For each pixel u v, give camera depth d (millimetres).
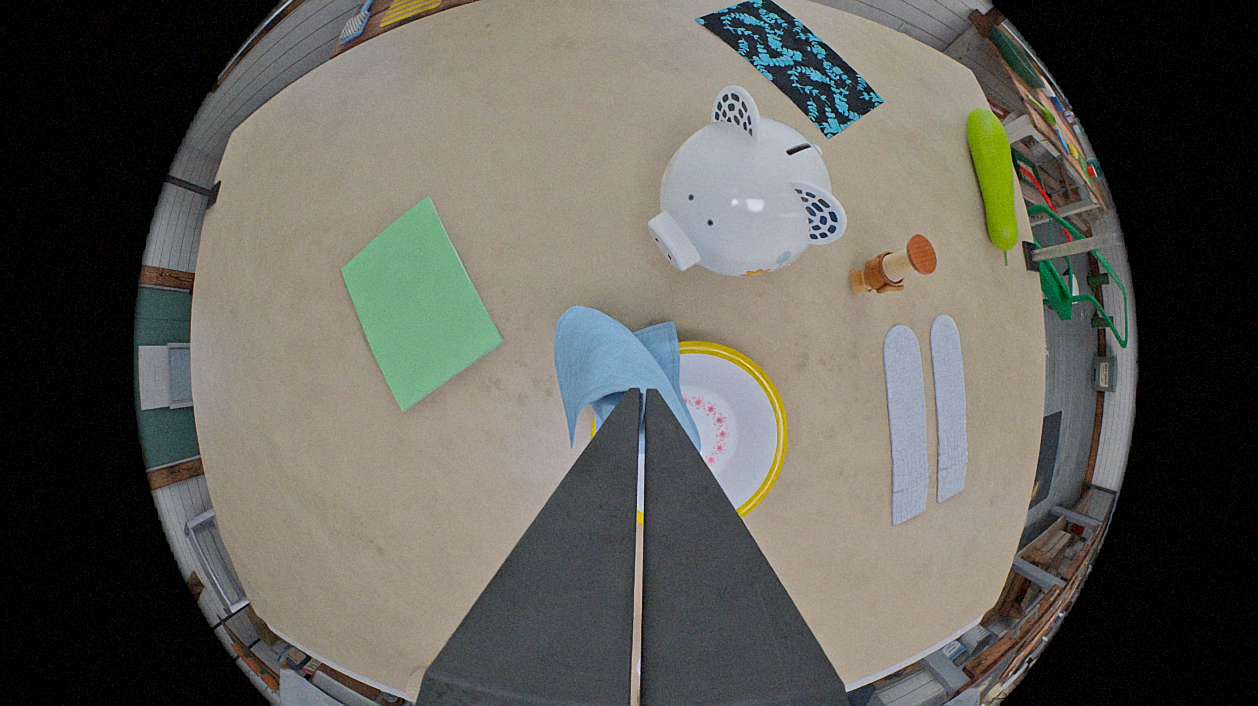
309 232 471
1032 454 497
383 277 464
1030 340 493
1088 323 1414
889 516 491
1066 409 1412
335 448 476
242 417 471
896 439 484
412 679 433
